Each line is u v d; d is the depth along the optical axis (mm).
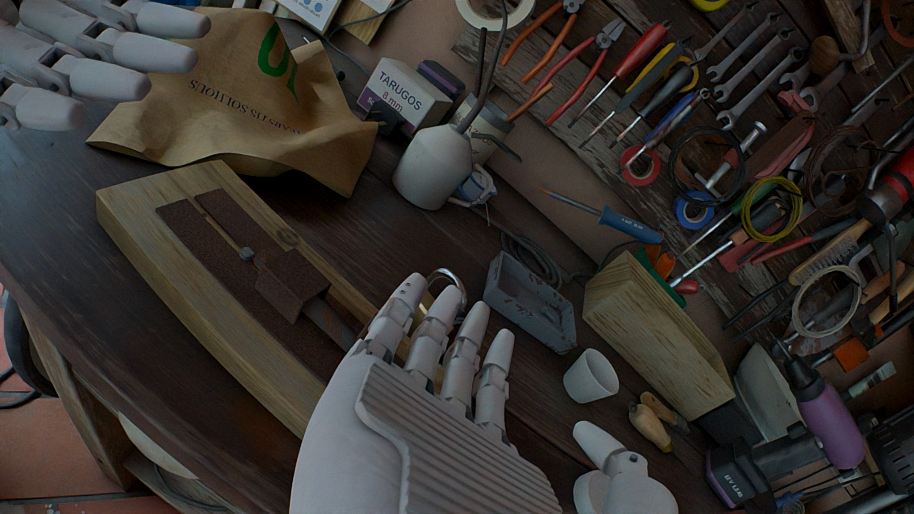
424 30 530
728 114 438
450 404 133
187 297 154
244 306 171
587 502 257
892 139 353
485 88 326
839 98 392
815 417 345
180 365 153
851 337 535
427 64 486
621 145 535
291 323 182
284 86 305
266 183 264
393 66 422
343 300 219
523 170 628
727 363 633
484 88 327
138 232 152
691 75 410
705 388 473
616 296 449
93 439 370
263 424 165
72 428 534
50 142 152
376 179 370
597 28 449
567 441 307
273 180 271
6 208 119
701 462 462
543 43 480
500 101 572
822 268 471
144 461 496
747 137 428
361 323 214
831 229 464
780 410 477
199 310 155
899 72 312
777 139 403
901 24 298
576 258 619
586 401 349
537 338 375
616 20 418
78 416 331
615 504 107
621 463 131
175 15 98
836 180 425
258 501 143
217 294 166
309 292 177
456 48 511
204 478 148
